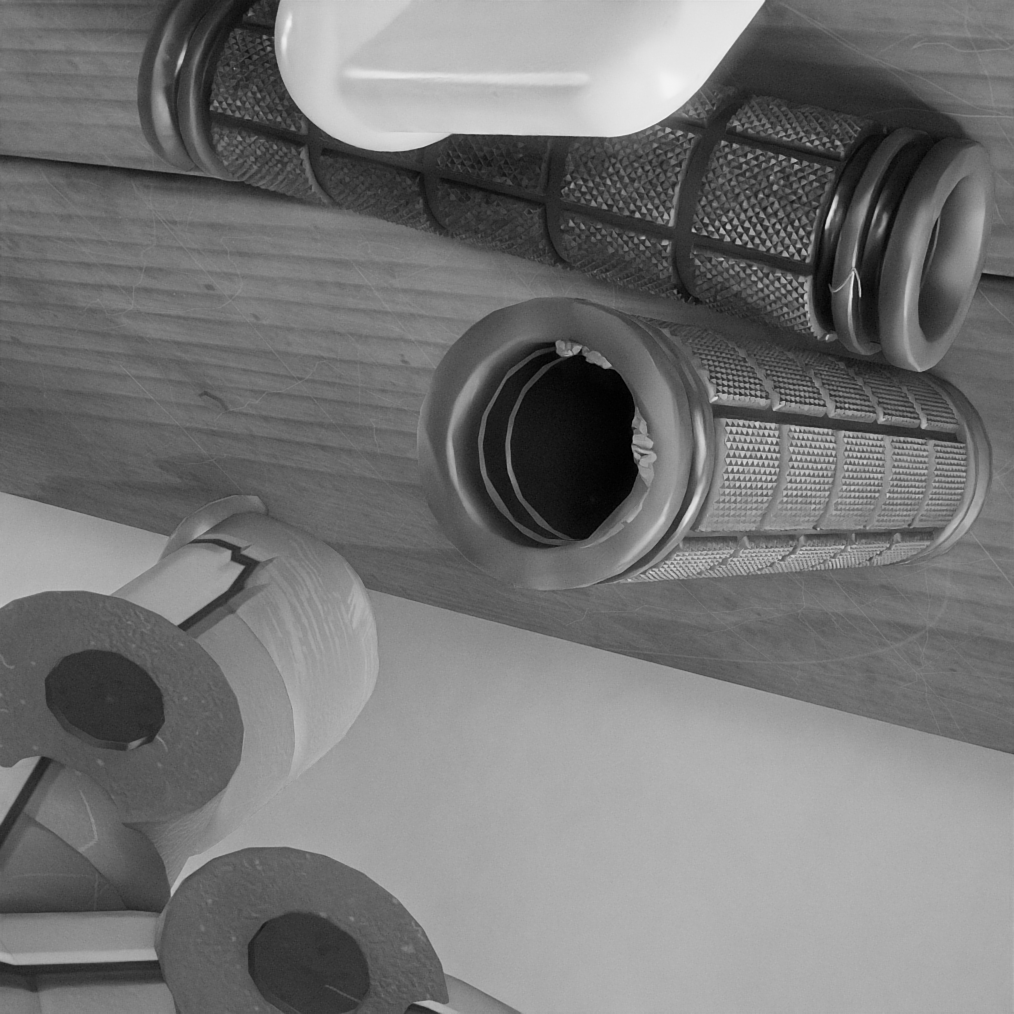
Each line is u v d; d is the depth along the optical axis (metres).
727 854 0.537
